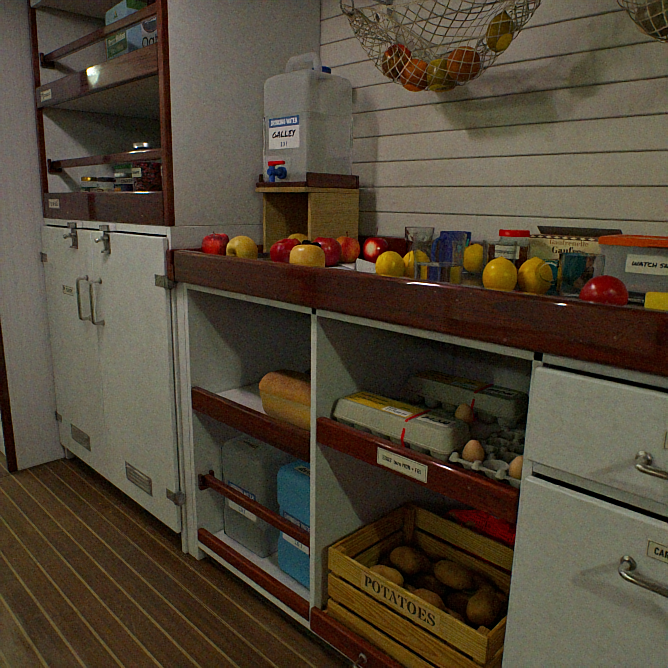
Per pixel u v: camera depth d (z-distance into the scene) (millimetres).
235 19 1603
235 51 1620
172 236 1576
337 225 1680
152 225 1631
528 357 895
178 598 1576
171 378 1655
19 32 2050
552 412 859
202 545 1715
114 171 2360
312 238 1617
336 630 1294
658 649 794
